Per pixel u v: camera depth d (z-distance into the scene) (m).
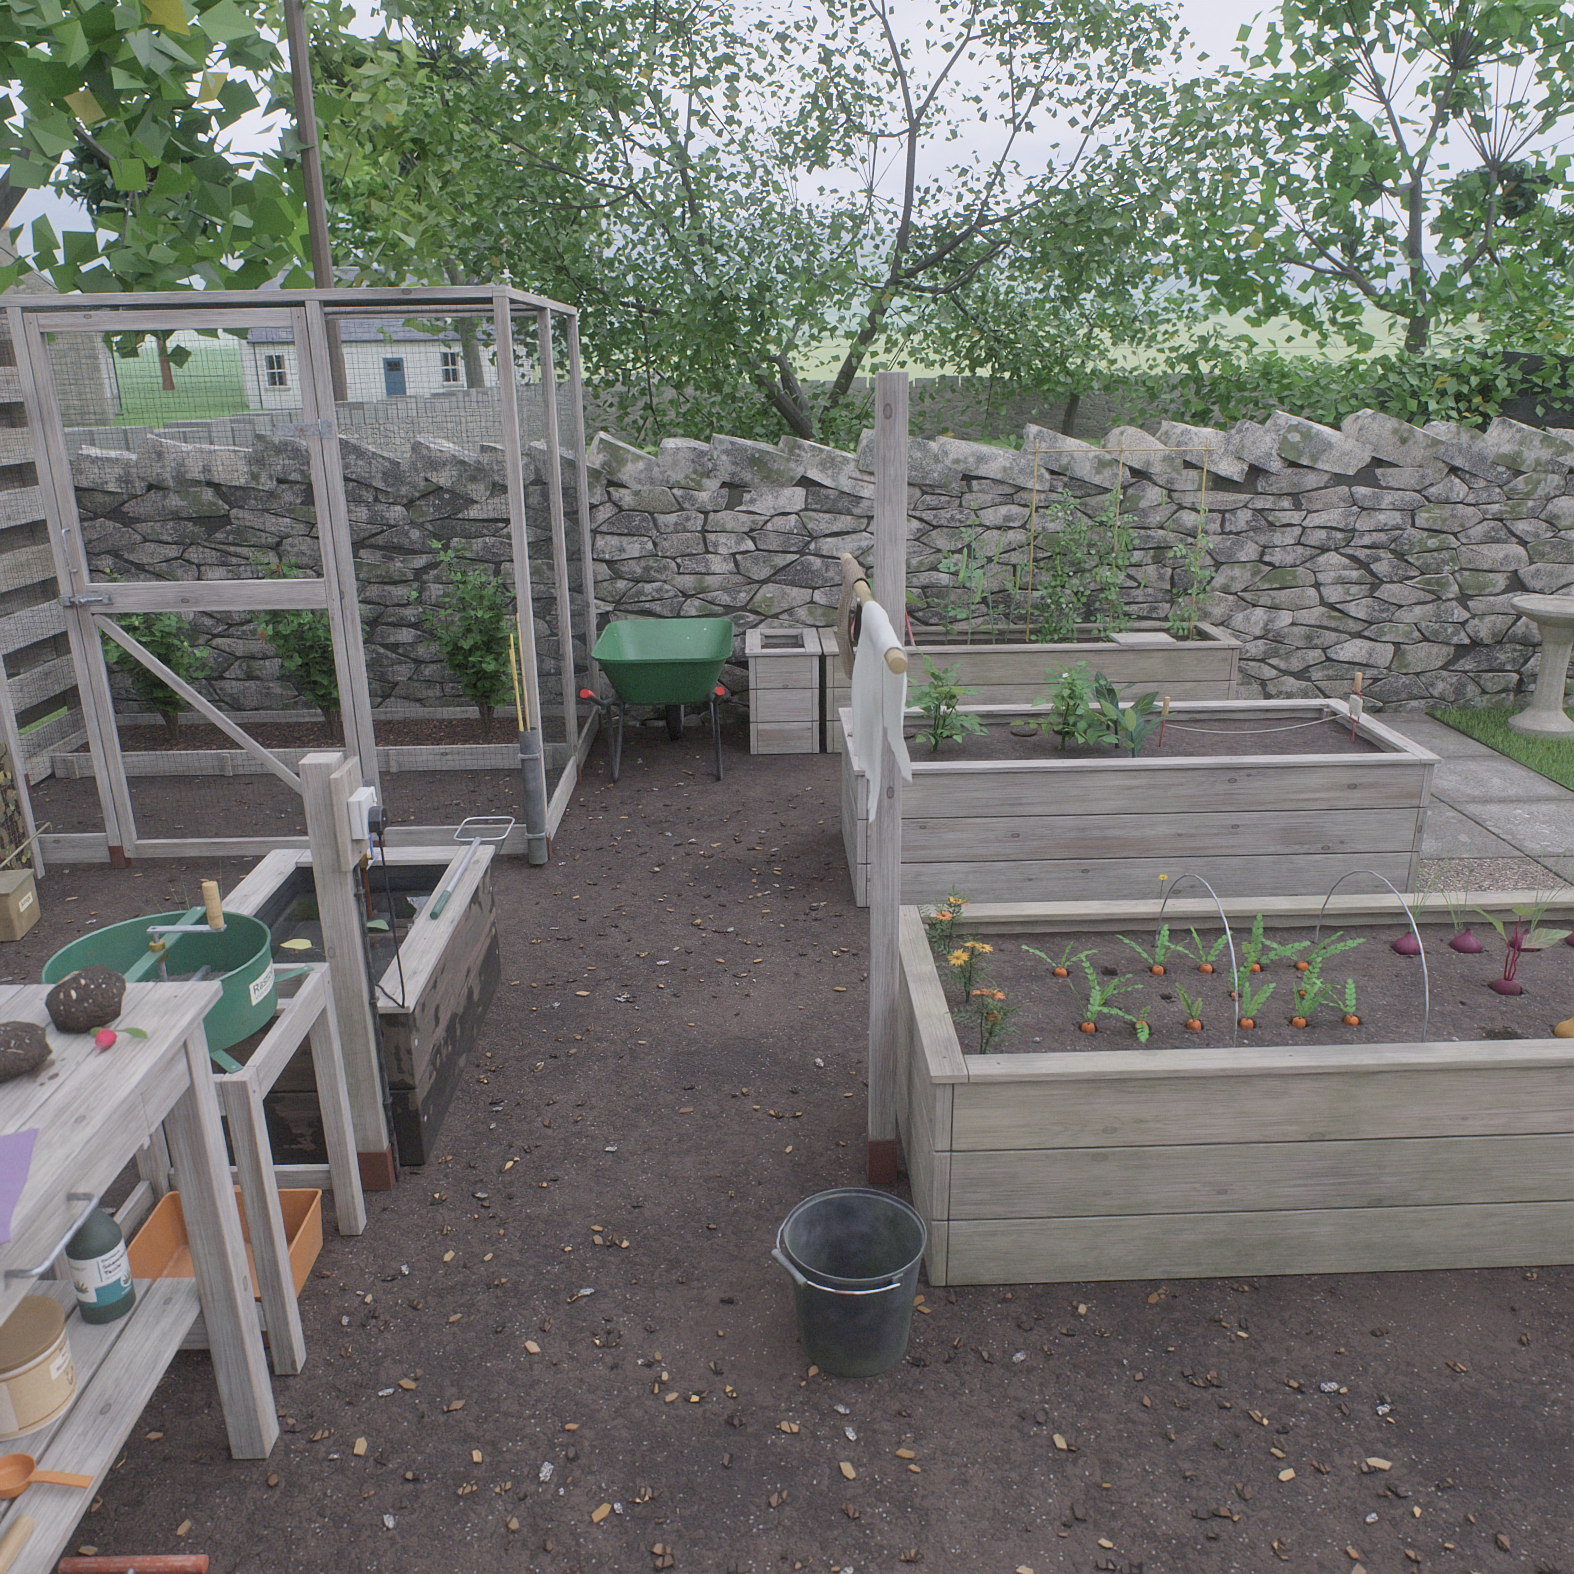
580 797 5.390
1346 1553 1.934
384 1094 2.791
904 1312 2.277
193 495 5.950
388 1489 2.072
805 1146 2.975
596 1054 3.384
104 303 4.061
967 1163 2.420
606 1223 2.716
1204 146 5.775
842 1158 2.928
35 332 4.084
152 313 4.075
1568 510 6.183
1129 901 3.076
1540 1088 2.399
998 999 2.738
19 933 4.095
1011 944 2.997
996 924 3.050
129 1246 2.456
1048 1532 1.981
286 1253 2.264
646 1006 3.633
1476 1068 2.369
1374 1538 1.958
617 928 4.137
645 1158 2.938
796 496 6.085
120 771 4.567
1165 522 6.174
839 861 4.664
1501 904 3.038
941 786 4.132
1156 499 6.125
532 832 4.581
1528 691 6.498
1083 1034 2.594
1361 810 4.195
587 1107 3.142
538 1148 2.980
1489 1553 1.928
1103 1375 2.288
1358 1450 2.118
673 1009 3.614
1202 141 5.772
